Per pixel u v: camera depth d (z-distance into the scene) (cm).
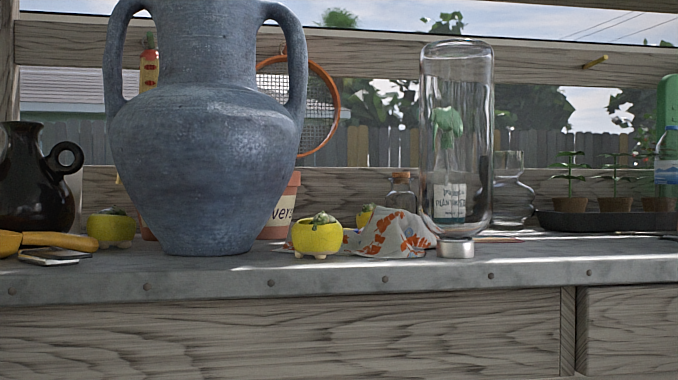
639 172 128.1
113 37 76.0
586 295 74.7
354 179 115.4
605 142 946.0
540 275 72.3
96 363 64.4
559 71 123.9
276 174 74.4
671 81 123.6
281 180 75.9
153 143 68.8
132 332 65.2
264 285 65.5
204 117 68.5
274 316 68.3
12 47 102.1
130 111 71.4
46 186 79.1
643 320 76.2
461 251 73.8
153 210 72.7
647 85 128.2
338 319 69.8
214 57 73.7
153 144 68.9
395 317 71.2
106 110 76.3
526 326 74.7
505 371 74.2
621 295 75.5
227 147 69.2
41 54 103.7
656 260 75.5
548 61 123.4
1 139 101.7
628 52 127.2
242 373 67.6
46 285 61.0
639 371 76.2
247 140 70.1
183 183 69.7
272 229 95.6
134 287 62.7
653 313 76.4
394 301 71.2
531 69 122.6
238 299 67.4
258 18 78.5
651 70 128.3
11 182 77.3
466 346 73.1
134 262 69.6
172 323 66.0
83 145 788.0
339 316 69.8
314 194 113.8
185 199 70.5
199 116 68.5
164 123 68.5
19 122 79.7
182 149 68.4
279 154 73.7
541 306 75.1
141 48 107.1
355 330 70.2
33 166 79.8
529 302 74.8
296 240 72.5
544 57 123.2
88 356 64.3
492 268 71.0
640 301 76.0
